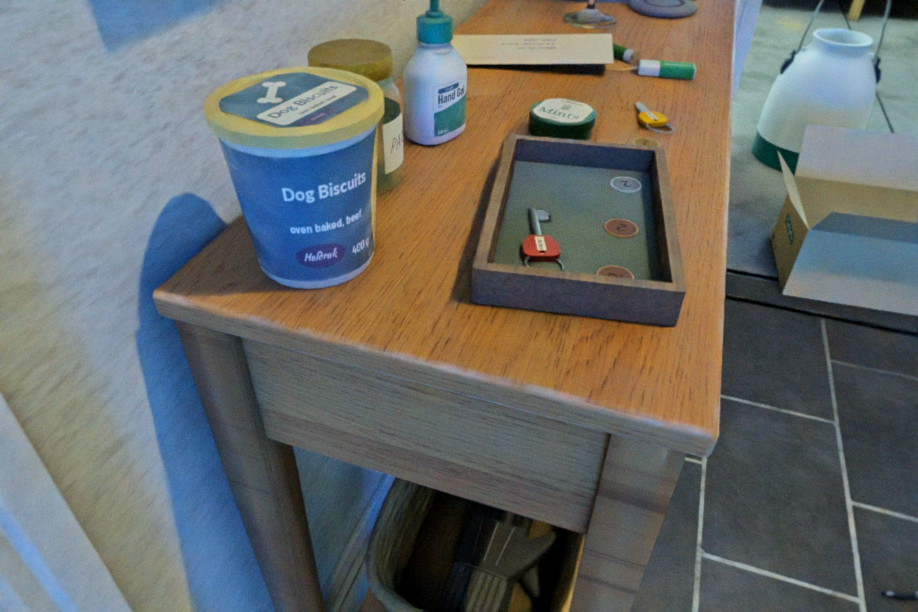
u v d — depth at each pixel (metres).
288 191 0.382
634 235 0.475
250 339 0.461
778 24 3.670
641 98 0.702
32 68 0.344
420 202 0.527
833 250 1.637
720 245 0.483
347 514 0.956
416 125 0.595
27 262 0.366
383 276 0.449
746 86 2.926
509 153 0.534
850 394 1.466
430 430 0.454
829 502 1.246
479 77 0.746
